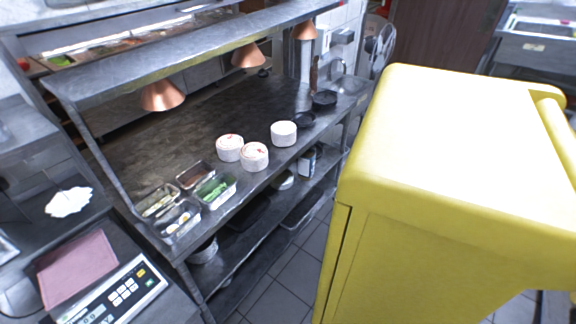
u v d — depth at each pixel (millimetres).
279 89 1845
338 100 1720
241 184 1192
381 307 1165
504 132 851
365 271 1013
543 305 1530
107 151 1383
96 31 928
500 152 780
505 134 843
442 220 696
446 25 2802
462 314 960
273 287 1810
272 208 1642
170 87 880
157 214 1026
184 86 3465
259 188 1202
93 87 688
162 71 778
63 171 962
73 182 963
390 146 800
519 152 780
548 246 618
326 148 2056
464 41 2767
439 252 793
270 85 1892
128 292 880
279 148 1372
